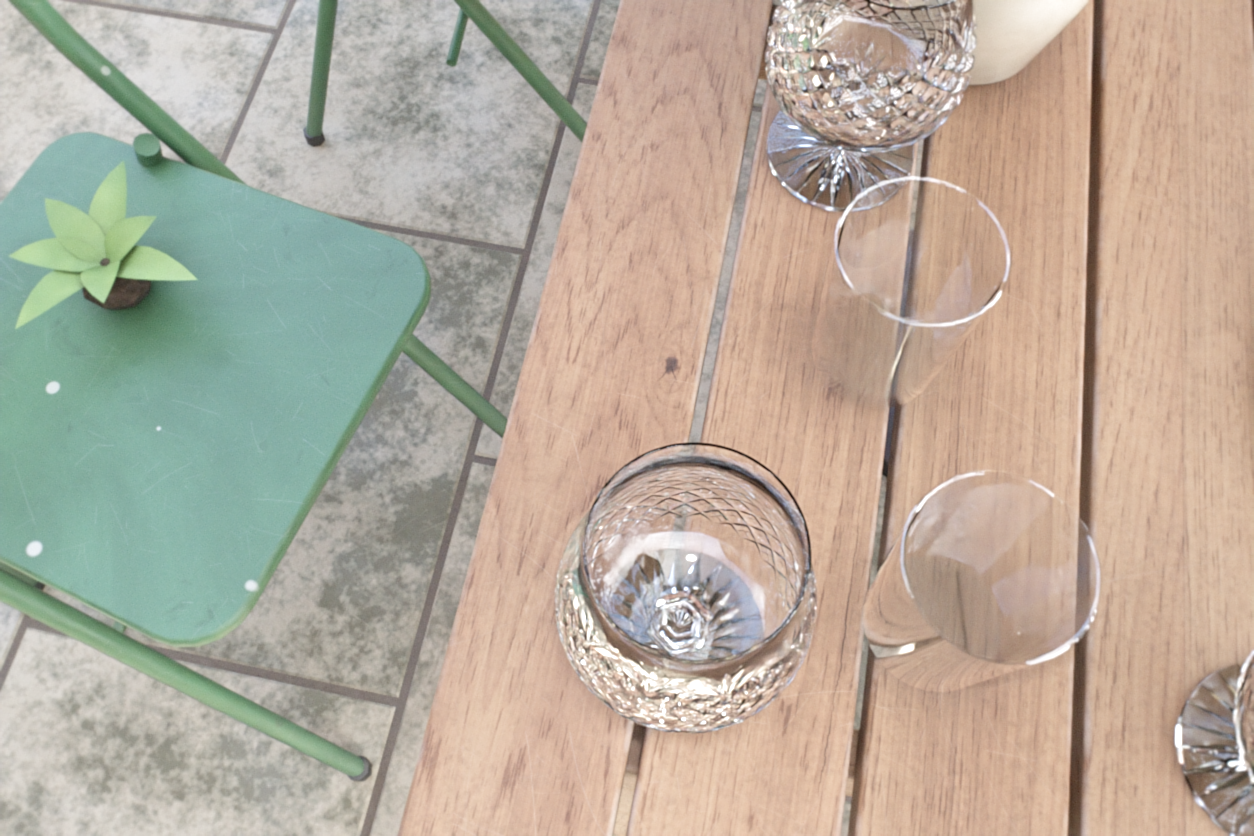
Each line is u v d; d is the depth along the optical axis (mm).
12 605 841
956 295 543
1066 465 506
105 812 1129
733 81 597
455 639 471
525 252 1416
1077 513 497
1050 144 581
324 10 1239
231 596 762
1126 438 511
